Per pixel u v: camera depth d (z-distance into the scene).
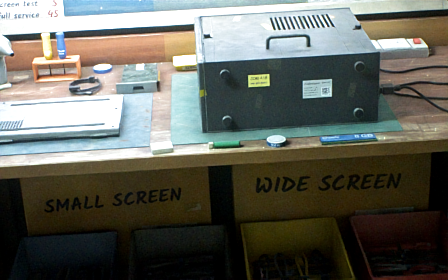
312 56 2.080
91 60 2.646
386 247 2.683
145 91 2.429
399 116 2.195
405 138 2.072
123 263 2.737
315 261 2.627
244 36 2.252
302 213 2.695
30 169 2.041
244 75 2.091
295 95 2.119
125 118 2.261
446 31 2.663
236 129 2.148
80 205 2.646
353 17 2.363
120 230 2.688
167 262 2.662
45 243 2.656
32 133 2.137
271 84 2.104
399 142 2.059
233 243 2.830
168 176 2.620
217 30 2.311
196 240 2.676
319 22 2.335
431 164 2.874
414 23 2.647
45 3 2.588
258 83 2.101
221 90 2.104
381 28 2.649
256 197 2.664
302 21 2.351
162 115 2.273
